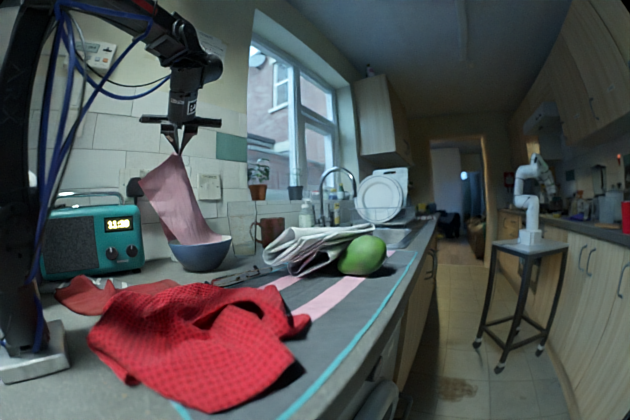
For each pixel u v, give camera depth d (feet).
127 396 0.270
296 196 3.718
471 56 4.271
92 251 0.942
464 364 3.097
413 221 4.464
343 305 0.854
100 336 0.335
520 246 2.701
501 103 6.583
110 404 0.221
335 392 0.391
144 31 0.561
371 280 1.126
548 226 3.128
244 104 2.556
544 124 3.457
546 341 2.443
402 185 4.247
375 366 0.878
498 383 2.226
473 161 19.719
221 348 0.459
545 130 3.815
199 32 1.836
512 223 5.927
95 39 0.890
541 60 3.020
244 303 0.671
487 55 3.967
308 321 0.691
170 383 0.314
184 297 0.834
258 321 0.552
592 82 1.086
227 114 2.323
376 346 0.601
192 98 1.043
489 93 6.082
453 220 17.155
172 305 0.641
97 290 0.756
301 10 3.433
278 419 0.307
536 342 2.714
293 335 0.603
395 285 1.022
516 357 2.629
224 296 0.833
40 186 0.284
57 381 0.177
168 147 1.767
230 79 2.333
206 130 2.110
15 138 0.181
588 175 2.534
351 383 0.447
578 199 2.764
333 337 0.623
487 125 7.875
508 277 6.363
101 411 0.187
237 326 0.539
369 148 5.558
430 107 8.396
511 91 5.409
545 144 4.189
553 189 2.787
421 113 9.191
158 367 0.335
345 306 0.845
